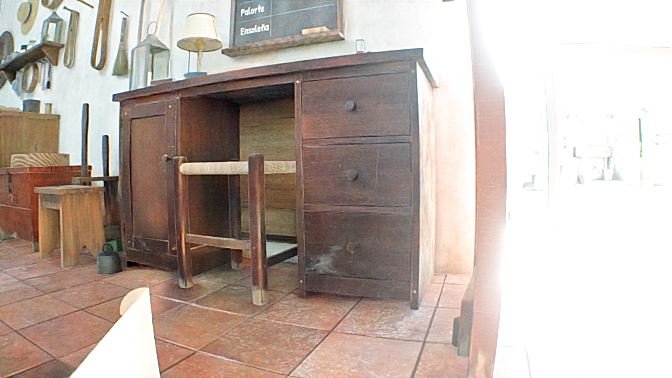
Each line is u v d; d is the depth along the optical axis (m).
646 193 1.776
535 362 0.720
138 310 0.392
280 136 1.726
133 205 1.541
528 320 0.955
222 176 1.679
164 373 0.720
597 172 8.701
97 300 1.119
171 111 1.435
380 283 1.149
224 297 1.244
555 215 0.902
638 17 0.777
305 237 1.236
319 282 1.223
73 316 0.957
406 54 1.078
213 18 1.611
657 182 5.593
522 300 1.114
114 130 2.172
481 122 0.567
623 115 7.297
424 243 1.201
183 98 1.436
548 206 0.908
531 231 2.276
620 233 1.964
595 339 0.767
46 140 2.335
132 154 1.535
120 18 2.161
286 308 1.154
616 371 0.606
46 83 2.528
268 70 1.243
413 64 1.097
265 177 1.759
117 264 1.469
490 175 0.563
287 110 1.710
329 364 0.800
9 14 2.931
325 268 1.214
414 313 1.088
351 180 1.175
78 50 2.344
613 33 0.814
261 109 1.759
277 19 1.718
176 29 1.972
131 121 1.535
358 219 1.170
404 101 1.110
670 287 0.987
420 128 1.121
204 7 1.898
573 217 2.731
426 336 0.929
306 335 0.957
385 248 1.142
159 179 1.476
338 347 0.885
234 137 1.765
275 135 1.735
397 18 1.532
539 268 1.449
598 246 0.871
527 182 7.986
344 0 1.606
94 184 2.265
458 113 1.456
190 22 1.556
